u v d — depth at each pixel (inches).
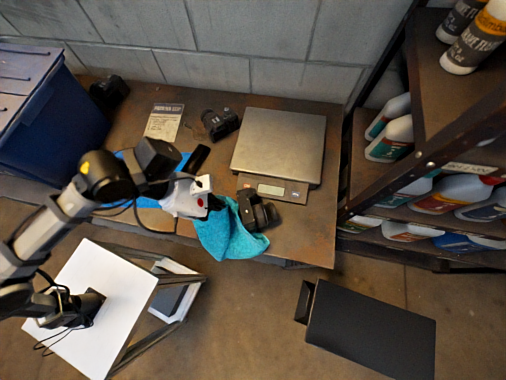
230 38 28.30
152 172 14.43
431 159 14.66
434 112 16.00
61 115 26.36
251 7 24.47
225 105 35.10
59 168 27.56
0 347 54.38
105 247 31.51
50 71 23.57
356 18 23.28
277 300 53.89
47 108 24.55
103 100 34.90
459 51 16.07
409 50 19.67
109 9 28.24
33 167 24.50
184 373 49.63
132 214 29.04
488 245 31.43
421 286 52.80
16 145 22.26
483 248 32.88
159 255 51.67
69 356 25.33
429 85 16.98
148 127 34.48
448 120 15.66
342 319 37.53
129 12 28.03
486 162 14.23
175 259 59.48
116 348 25.30
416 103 17.14
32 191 31.55
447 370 46.49
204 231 26.49
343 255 56.76
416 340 35.37
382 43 24.96
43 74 23.05
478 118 11.29
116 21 29.57
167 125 34.35
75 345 25.72
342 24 24.08
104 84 33.62
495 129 11.36
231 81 34.74
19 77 22.72
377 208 26.98
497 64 17.28
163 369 50.20
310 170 27.19
